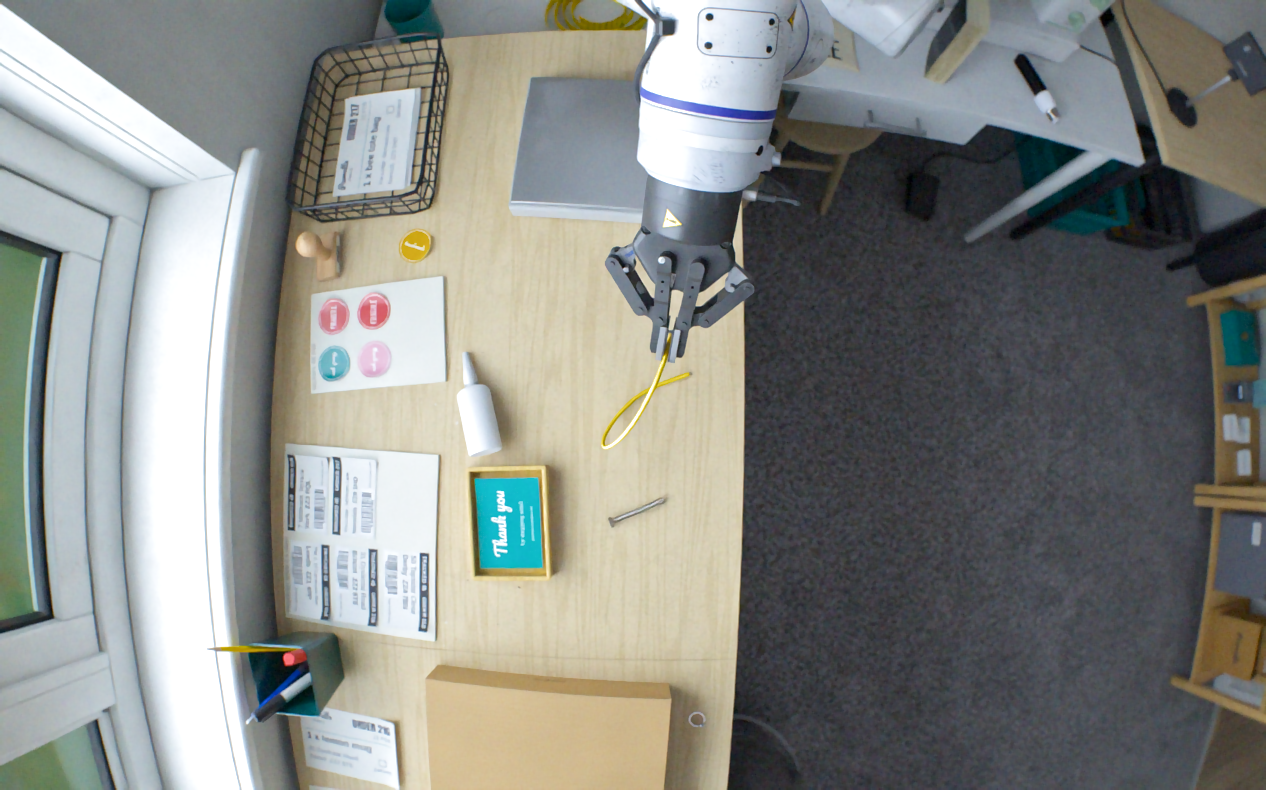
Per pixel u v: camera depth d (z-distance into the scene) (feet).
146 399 1.896
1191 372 5.192
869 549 5.120
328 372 2.272
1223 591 4.511
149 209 1.933
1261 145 2.845
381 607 2.232
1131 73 4.010
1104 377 5.190
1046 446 5.160
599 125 2.200
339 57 2.359
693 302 1.605
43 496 1.507
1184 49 2.877
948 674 5.056
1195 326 5.219
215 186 1.935
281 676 2.319
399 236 2.314
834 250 5.240
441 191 2.322
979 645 5.070
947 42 2.502
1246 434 4.622
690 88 1.158
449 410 2.281
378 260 2.309
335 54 2.563
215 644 1.864
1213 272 4.978
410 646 2.241
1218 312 4.830
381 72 2.352
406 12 2.687
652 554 2.256
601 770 2.053
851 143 3.778
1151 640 5.050
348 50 2.693
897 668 5.064
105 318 1.759
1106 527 5.115
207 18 1.525
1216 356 4.805
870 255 5.243
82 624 1.595
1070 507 5.129
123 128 1.422
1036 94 2.773
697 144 1.236
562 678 2.221
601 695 2.080
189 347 1.905
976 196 5.272
